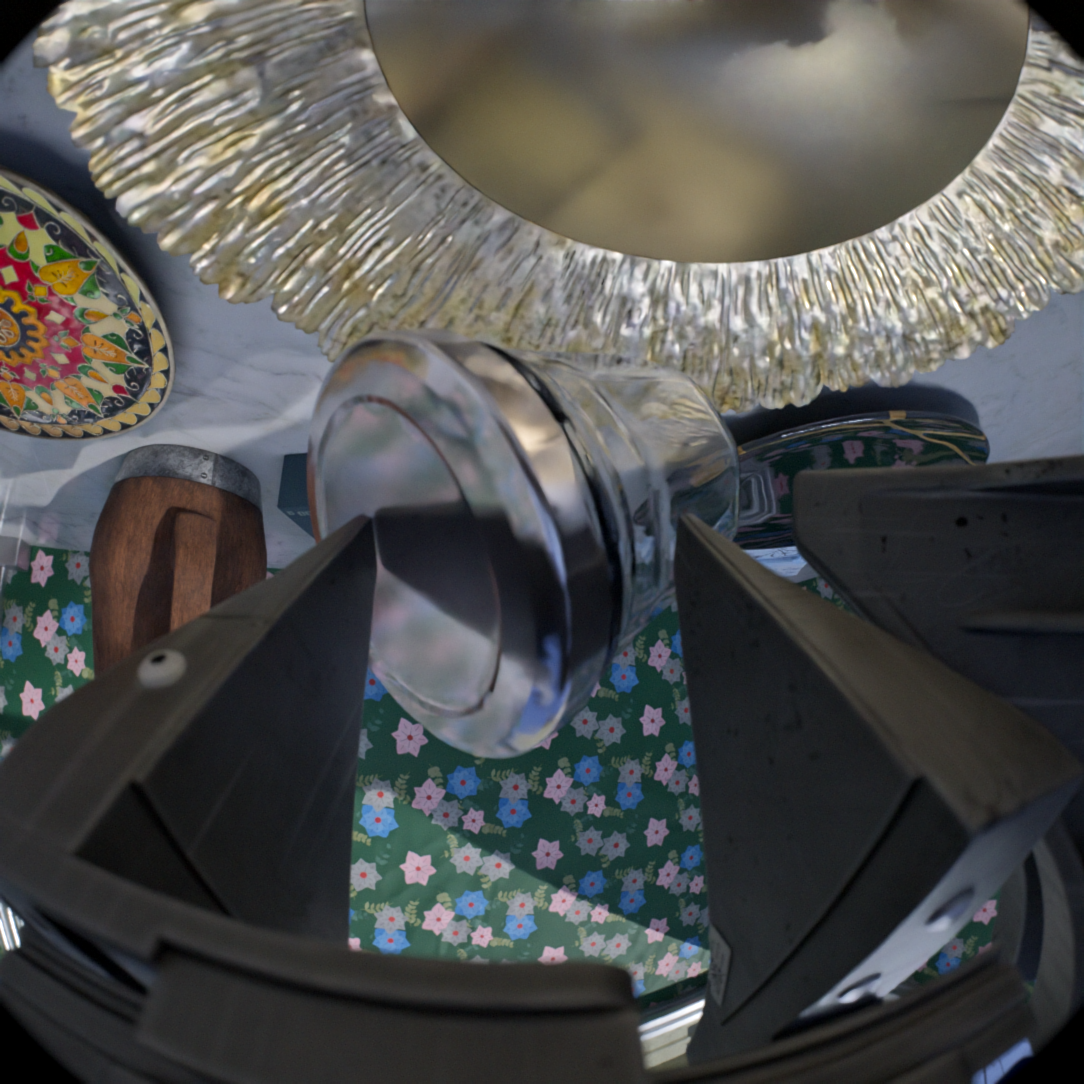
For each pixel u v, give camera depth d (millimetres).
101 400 181
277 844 51
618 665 708
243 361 200
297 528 430
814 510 76
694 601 87
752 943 54
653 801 666
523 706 78
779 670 58
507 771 607
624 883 613
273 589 63
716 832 72
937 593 62
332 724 72
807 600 62
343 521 106
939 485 63
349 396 88
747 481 348
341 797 73
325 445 103
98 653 220
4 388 149
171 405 222
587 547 70
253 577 288
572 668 72
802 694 52
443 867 538
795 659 54
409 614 96
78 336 139
